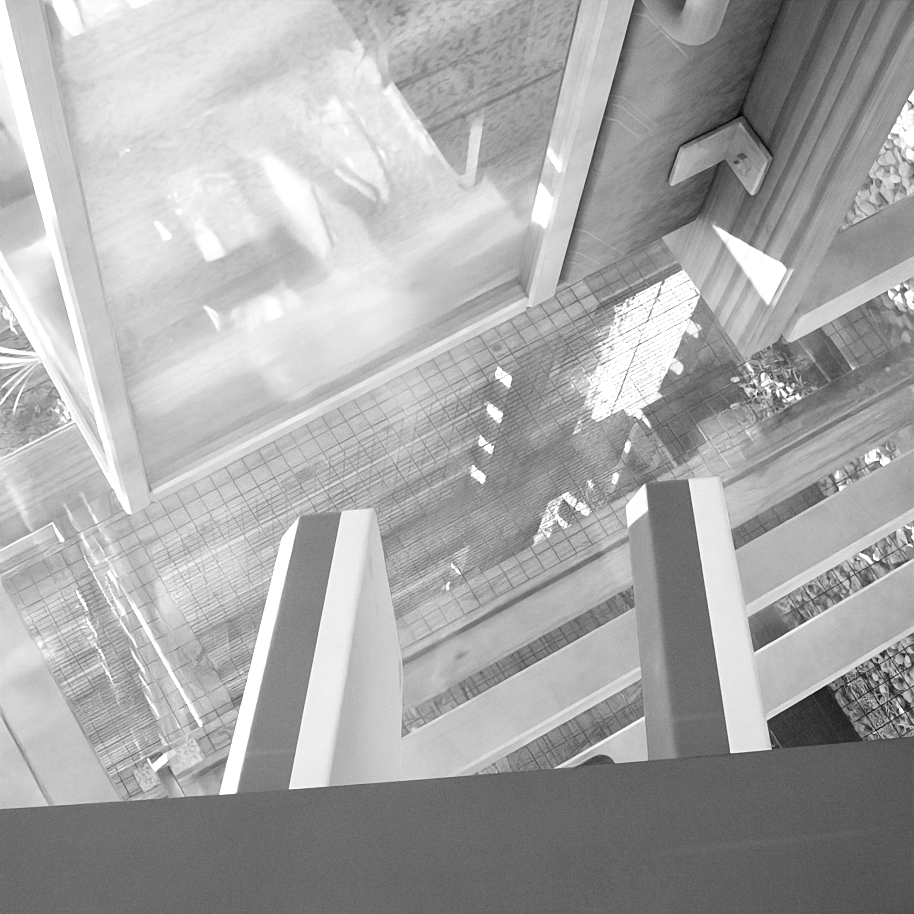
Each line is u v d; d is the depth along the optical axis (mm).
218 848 129
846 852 121
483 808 129
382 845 127
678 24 594
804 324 887
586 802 128
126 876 128
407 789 131
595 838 125
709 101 753
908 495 1012
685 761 130
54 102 510
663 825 125
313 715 160
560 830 126
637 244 855
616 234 830
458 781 131
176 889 126
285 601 178
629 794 128
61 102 513
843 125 715
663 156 779
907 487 1013
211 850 129
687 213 854
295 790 133
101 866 129
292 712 161
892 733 3262
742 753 130
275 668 168
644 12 654
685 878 121
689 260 905
